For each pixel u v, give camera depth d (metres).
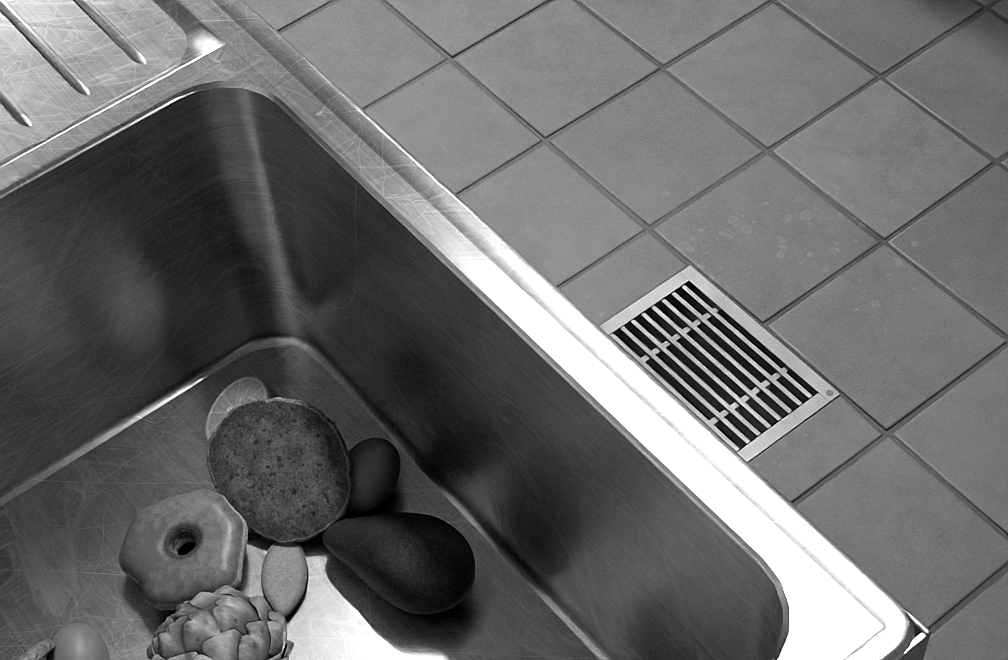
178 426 1.337
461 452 1.230
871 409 2.044
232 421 1.264
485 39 2.457
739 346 2.129
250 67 1.192
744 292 2.159
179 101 1.183
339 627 1.226
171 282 1.284
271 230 1.289
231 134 1.220
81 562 1.269
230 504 1.267
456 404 1.189
